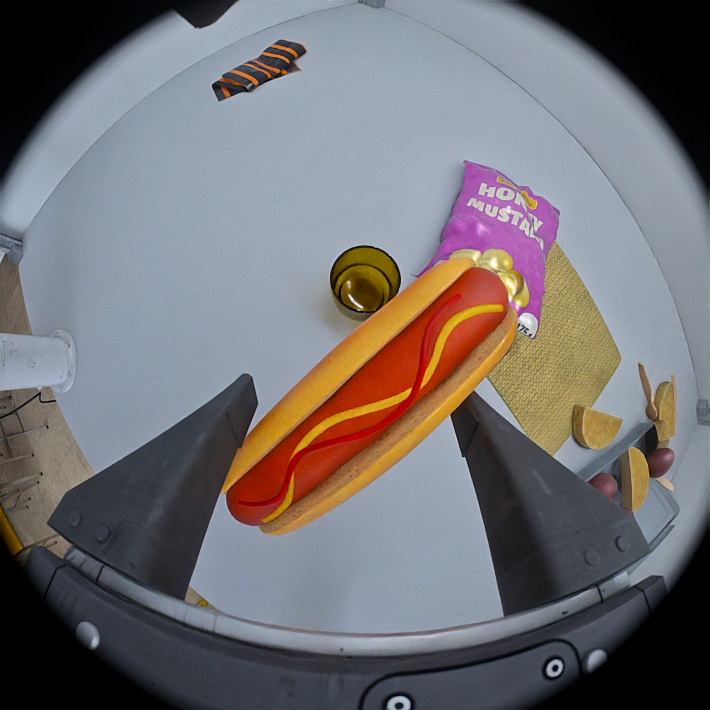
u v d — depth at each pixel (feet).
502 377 1.202
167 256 1.169
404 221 1.204
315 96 1.193
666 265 1.197
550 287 1.213
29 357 0.805
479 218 0.987
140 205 1.161
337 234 1.194
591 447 1.142
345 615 1.189
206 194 1.175
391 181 1.203
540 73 1.009
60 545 3.505
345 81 1.199
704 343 1.086
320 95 1.194
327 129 1.195
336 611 1.187
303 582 1.183
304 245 1.190
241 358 1.180
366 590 1.193
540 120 1.241
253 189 1.183
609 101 0.767
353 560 1.192
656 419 1.202
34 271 1.125
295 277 1.188
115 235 1.156
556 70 0.889
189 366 1.172
